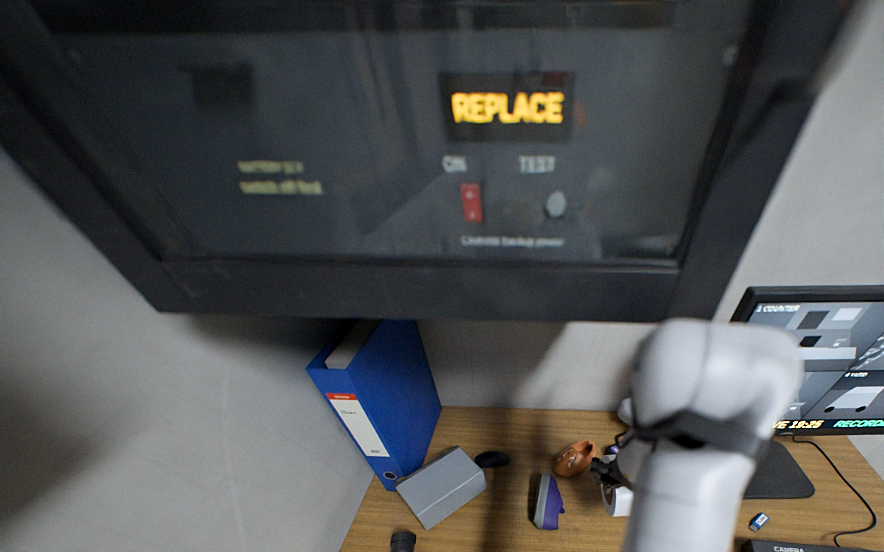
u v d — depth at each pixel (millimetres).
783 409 186
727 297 609
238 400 420
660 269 247
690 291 257
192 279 269
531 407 861
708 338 193
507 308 276
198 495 375
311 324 547
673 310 270
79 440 276
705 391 196
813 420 588
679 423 204
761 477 688
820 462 733
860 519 637
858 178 467
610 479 486
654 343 203
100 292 286
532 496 674
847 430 614
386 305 279
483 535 617
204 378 377
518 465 729
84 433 279
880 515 643
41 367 254
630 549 218
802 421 589
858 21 131
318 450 576
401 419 609
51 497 262
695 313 271
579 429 805
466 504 662
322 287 269
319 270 258
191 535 369
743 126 183
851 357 480
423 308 279
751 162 195
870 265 554
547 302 270
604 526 629
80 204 230
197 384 369
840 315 426
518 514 646
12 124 198
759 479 685
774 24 156
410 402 648
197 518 375
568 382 788
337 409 493
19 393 244
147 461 325
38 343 252
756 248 543
